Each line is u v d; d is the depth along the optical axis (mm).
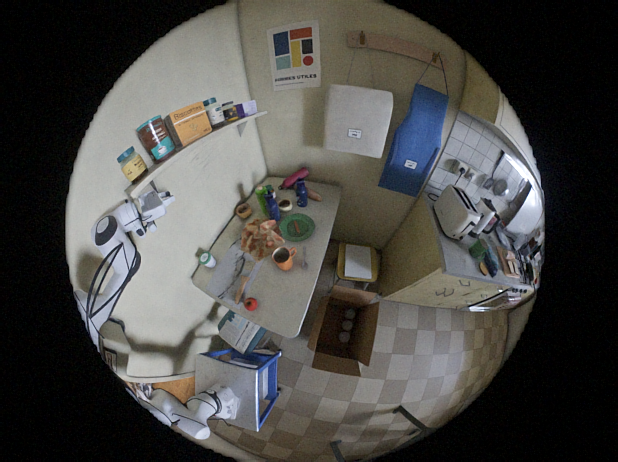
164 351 387
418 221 801
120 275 174
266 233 750
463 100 253
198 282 604
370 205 1081
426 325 915
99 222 127
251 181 992
